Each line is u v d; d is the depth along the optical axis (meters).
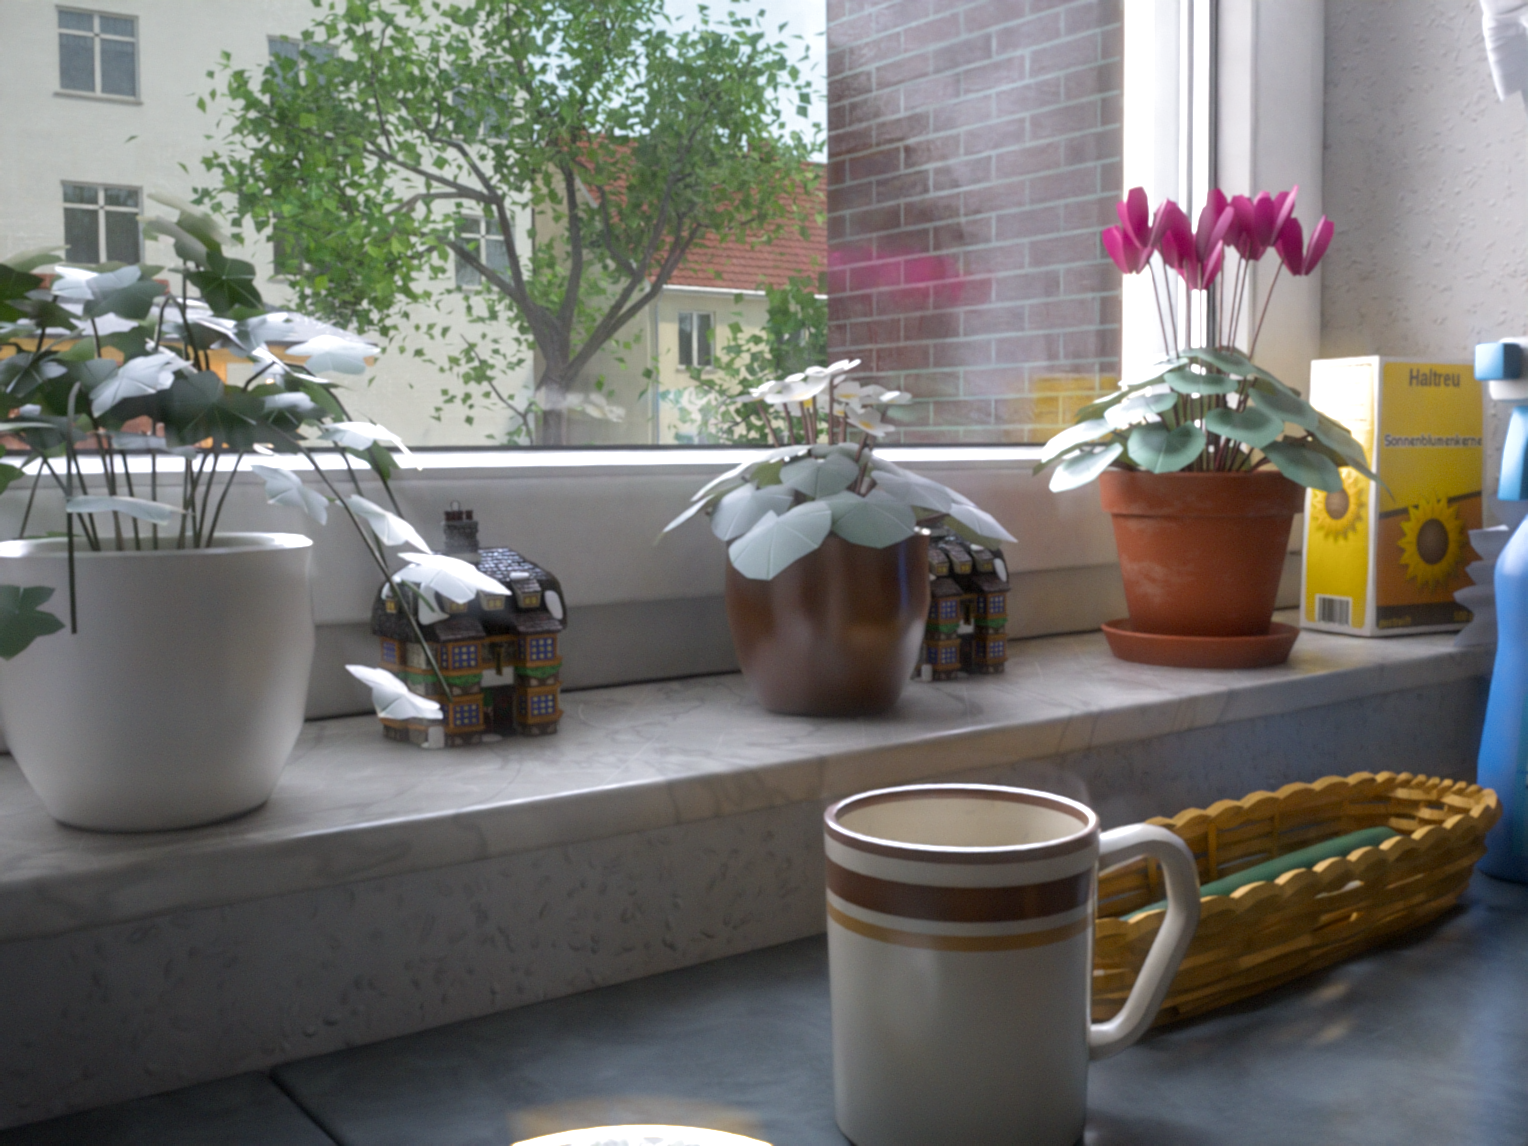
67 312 0.508
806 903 0.640
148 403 0.472
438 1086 0.487
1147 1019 0.460
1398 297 1.119
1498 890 0.690
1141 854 0.455
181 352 0.554
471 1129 0.456
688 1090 0.484
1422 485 0.989
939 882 0.415
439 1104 0.474
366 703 0.729
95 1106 0.473
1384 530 0.977
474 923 0.548
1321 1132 0.448
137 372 0.454
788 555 0.647
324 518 0.463
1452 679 0.924
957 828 0.491
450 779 0.584
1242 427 0.818
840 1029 0.445
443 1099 0.477
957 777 0.688
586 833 0.564
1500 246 1.054
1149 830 0.457
